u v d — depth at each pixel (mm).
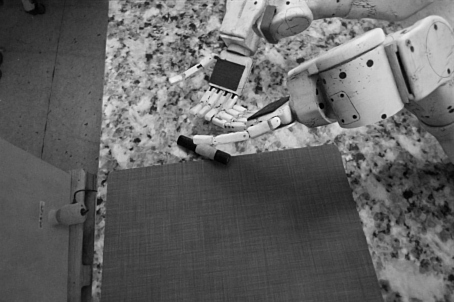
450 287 503
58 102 1593
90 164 1428
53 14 1896
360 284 512
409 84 283
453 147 409
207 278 528
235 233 558
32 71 1697
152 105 693
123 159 637
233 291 517
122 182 612
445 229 545
